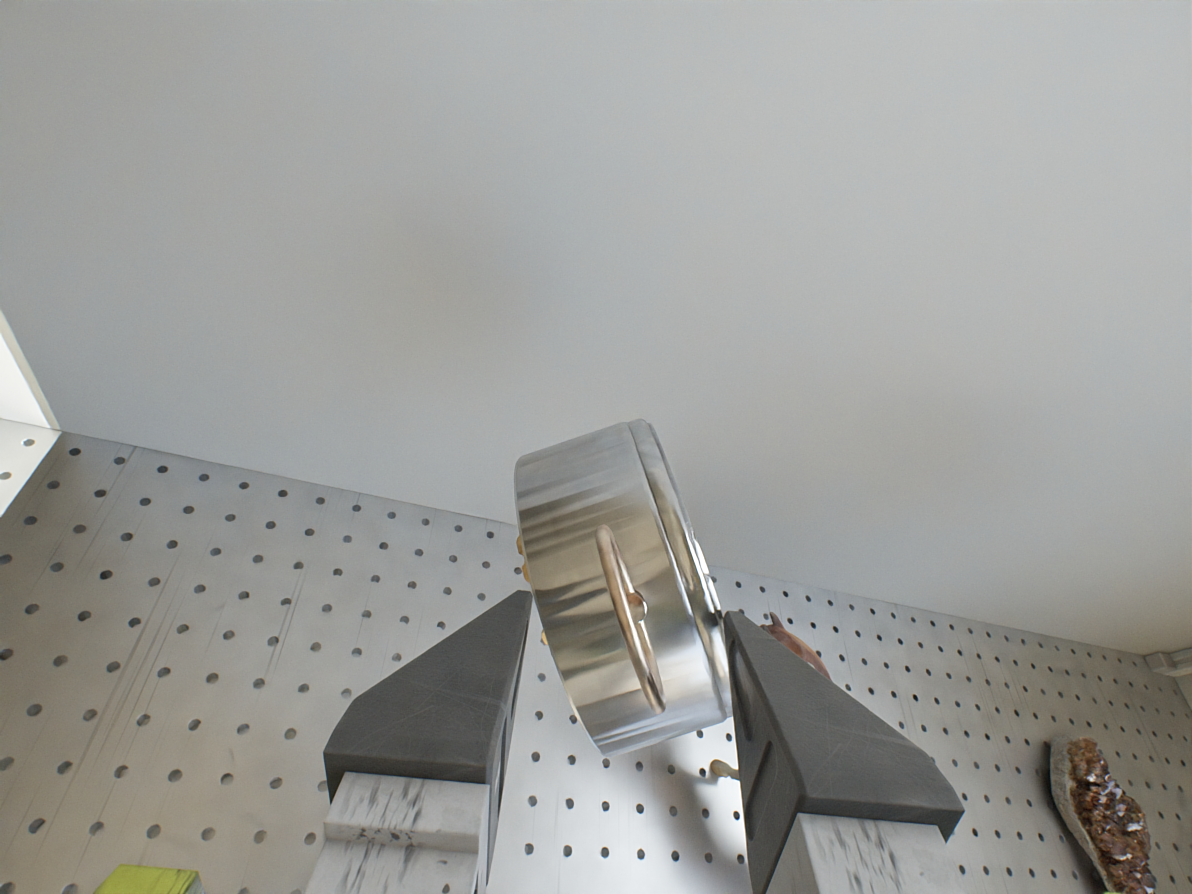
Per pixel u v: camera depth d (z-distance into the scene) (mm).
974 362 334
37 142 245
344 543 432
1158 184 250
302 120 236
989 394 355
